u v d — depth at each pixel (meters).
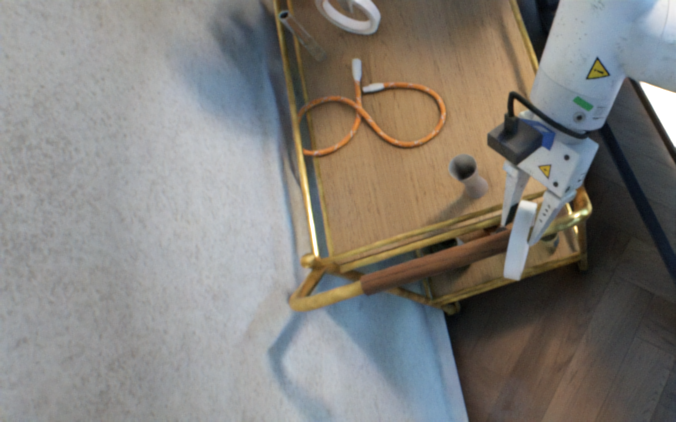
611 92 0.414
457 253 0.563
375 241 0.725
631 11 0.361
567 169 0.456
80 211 0.414
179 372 0.460
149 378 0.427
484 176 0.760
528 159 0.477
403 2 0.872
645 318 1.371
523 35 0.789
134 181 0.479
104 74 0.485
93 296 0.401
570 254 1.163
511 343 1.349
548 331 1.360
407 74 0.822
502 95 0.808
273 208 0.709
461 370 1.326
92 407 0.373
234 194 0.629
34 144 0.393
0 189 0.358
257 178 0.693
